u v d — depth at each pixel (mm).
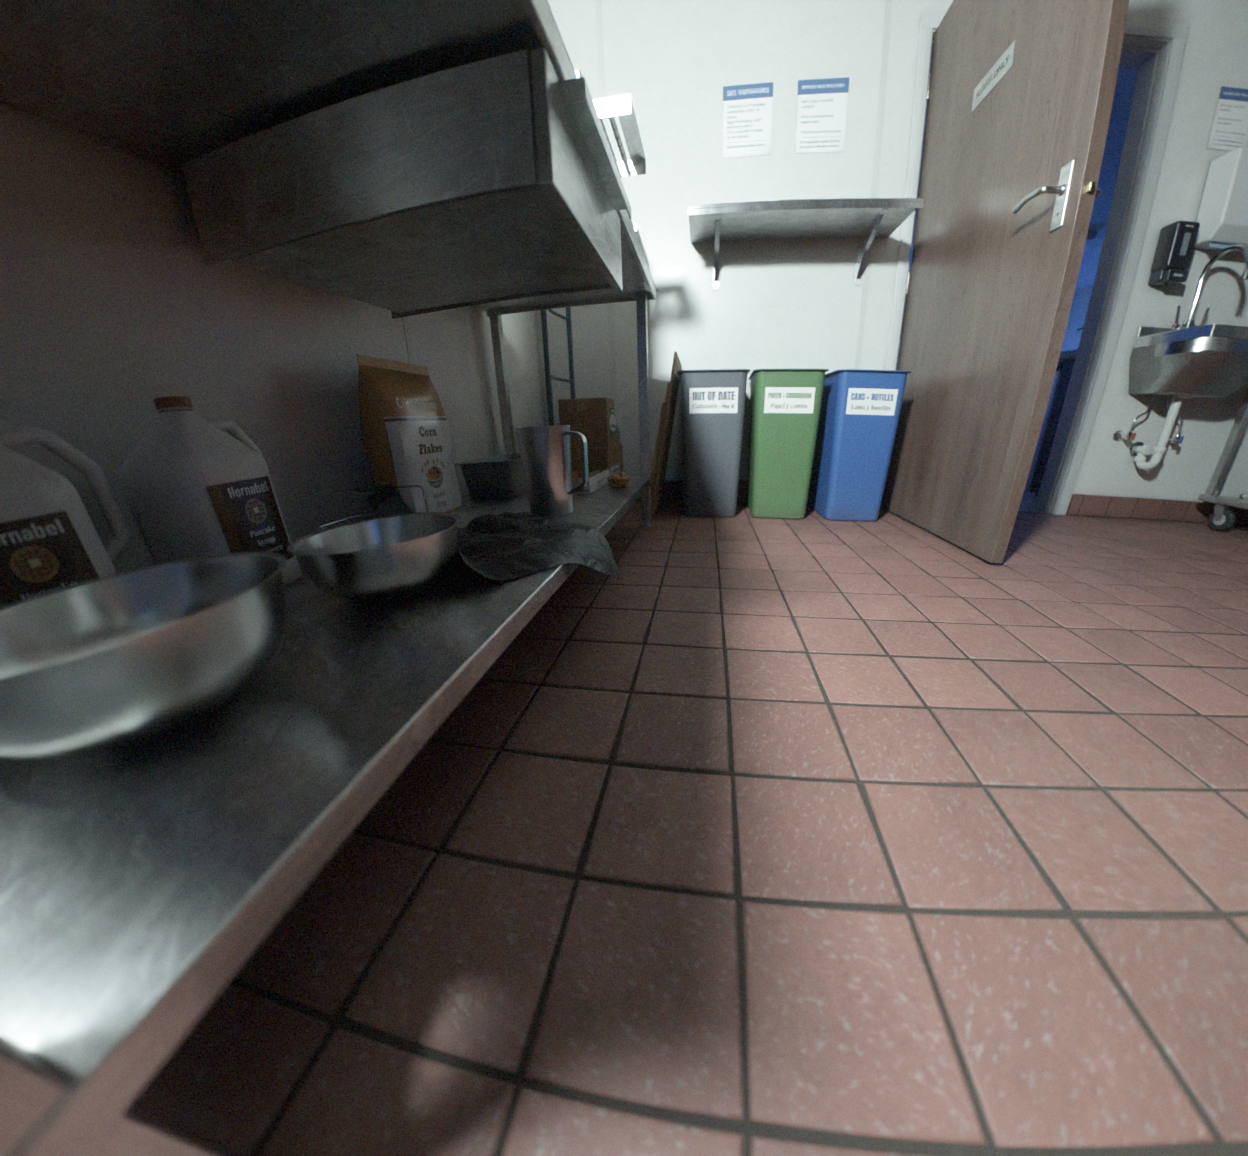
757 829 424
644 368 1458
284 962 299
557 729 585
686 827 431
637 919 343
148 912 162
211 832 205
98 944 146
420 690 338
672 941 325
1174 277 1353
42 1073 97
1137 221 1362
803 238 1646
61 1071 107
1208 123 1171
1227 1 998
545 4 360
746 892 362
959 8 1089
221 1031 251
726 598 1002
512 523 858
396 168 457
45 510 326
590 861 397
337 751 270
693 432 1702
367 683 348
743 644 793
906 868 369
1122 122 1995
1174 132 1212
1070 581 1050
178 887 174
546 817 447
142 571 348
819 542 1448
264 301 695
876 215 1408
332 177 469
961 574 1120
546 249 653
